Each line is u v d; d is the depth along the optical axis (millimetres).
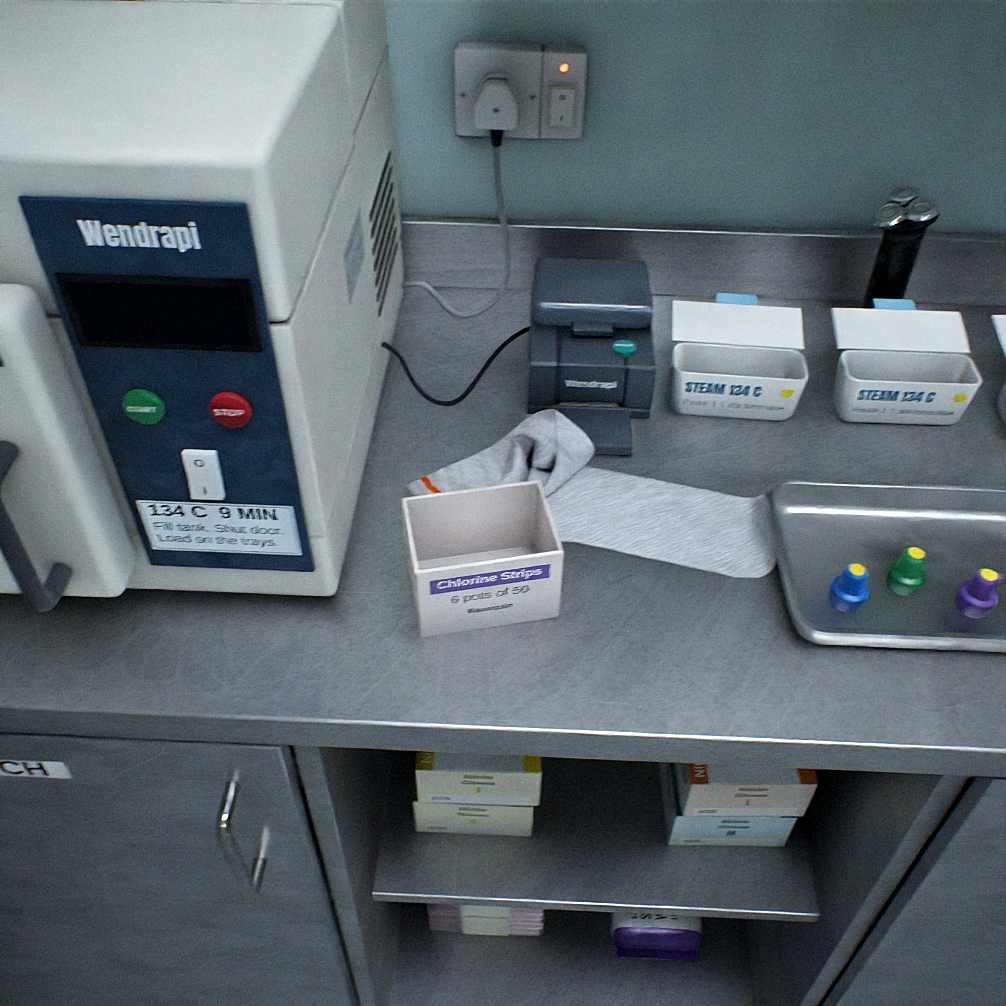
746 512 843
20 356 547
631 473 881
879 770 700
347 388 759
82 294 559
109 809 795
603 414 923
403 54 946
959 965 937
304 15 662
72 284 554
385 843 1036
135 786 767
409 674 719
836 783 985
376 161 852
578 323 925
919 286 1078
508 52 914
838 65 935
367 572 791
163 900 915
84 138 517
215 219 525
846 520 835
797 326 942
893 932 892
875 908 902
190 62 598
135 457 649
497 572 707
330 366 693
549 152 1008
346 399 757
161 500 677
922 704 704
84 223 530
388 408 945
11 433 584
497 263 1081
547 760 1111
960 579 787
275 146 529
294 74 587
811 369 999
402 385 972
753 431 926
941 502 835
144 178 514
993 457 903
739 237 1046
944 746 680
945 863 795
